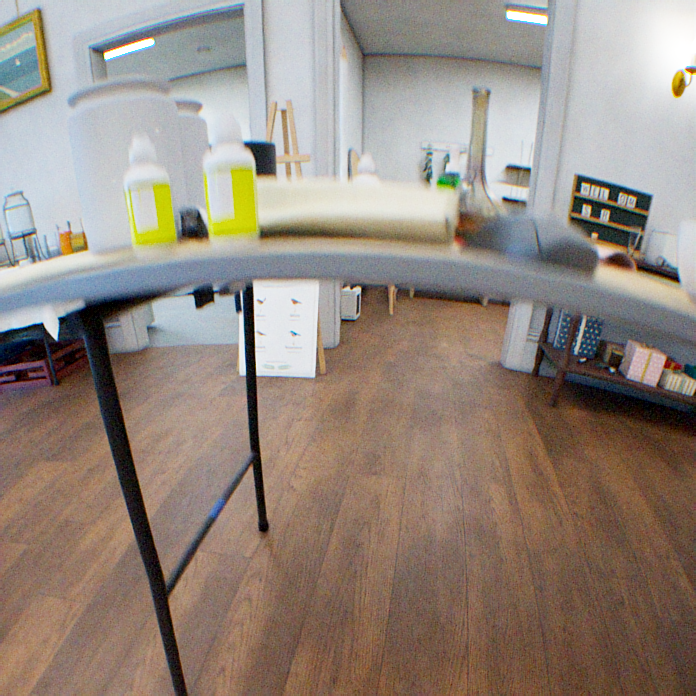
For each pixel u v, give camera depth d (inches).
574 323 63.59
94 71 52.19
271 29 45.58
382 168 136.31
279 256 8.59
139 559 46.85
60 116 60.08
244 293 29.06
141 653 38.32
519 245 7.91
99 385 16.85
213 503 53.47
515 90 97.81
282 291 75.21
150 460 62.04
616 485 57.31
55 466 63.32
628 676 35.29
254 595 42.76
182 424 70.23
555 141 52.56
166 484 57.08
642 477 59.55
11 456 67.83
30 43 44.22
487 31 69.84
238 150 8.18
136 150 8.70
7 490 59.55
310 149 65.37
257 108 58.97
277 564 45.64
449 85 102.99
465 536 48.42
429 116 115.04
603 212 58.05
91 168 13.50
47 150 66.61
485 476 57.34
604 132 48.23
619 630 38.90
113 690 35.72
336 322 95.36
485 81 98.17
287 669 37.02
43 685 35.99
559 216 64.40
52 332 75.04
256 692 35.57
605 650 37.35
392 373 85.93
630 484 57.78
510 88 97.74
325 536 48.54
